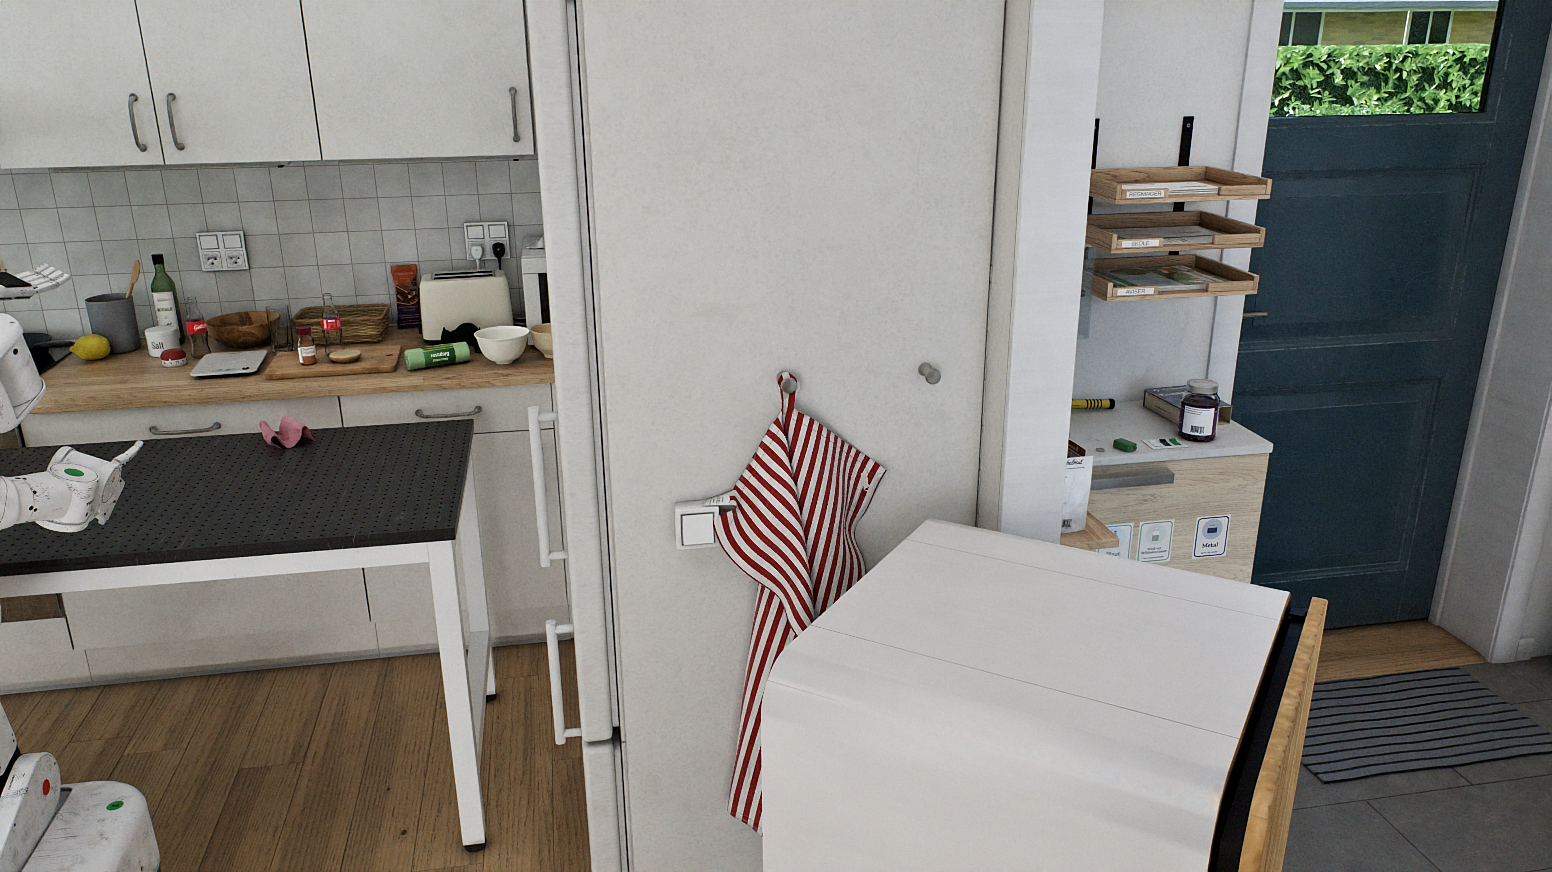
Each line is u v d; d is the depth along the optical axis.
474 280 3.452
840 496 1.790
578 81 1.592
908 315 1.756
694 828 1.996
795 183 1.658
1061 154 1.618
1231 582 1.540
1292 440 3.376
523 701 3.310
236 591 3.324
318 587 3.365
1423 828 2.767
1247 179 2.602
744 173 1.640
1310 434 3.380
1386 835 2.743
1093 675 1.324
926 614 1.462
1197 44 2.677
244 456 2.834
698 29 1.564
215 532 2.412
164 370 3.254
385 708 3.281
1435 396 3.423
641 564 1.812
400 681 3.415
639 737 1.916
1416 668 3.439
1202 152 2.767
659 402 1.729
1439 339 3.352
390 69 3.154
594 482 1.781
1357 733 3.128
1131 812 1.160
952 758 1.248
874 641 1.400
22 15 2.954
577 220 1.645
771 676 1.360
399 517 2.479
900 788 1.291
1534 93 3.145
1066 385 1.739
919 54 1.630
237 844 2.742
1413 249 3.240
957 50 1.638
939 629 1.426
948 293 1.757
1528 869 2.633
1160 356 2.928
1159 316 2.891
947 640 1.401
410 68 3.162
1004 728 1.239
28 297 2.423
